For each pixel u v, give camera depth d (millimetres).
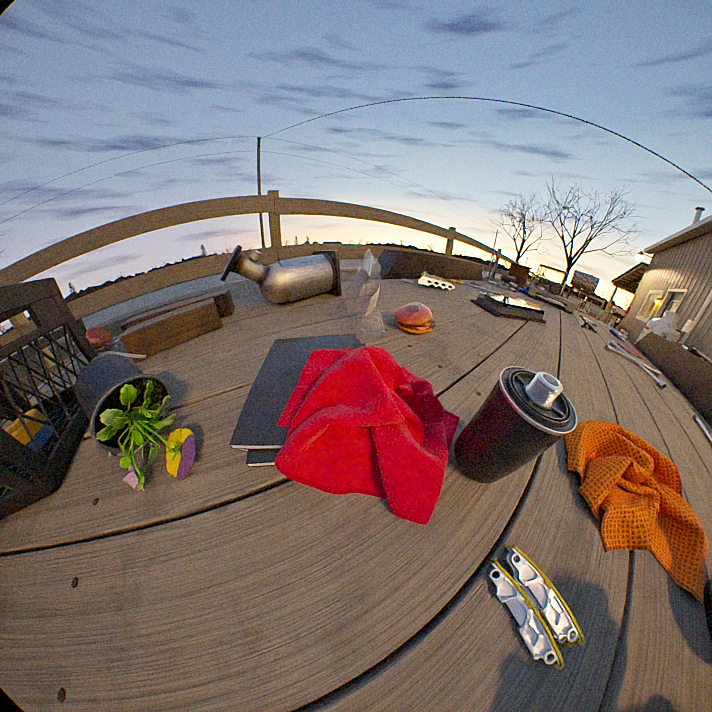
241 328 433
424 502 116
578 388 268
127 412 92
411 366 327
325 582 70
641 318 1994
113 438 75
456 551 90
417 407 219
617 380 287
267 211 917
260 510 111
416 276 1419
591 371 331
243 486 126
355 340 325
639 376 302
